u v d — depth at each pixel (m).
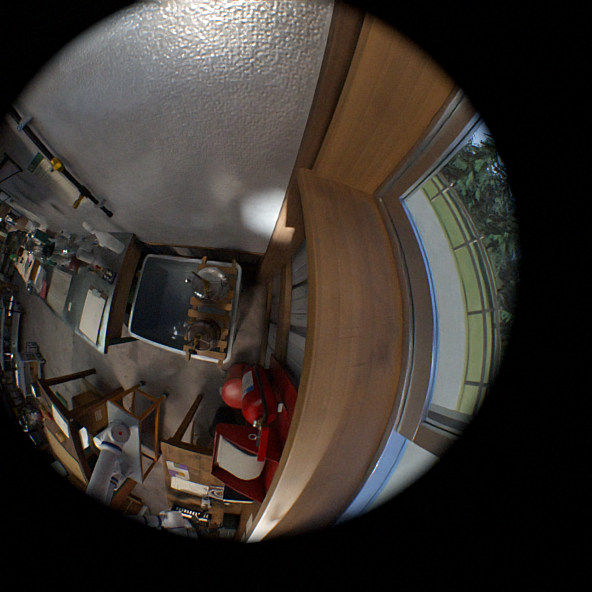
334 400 0.075
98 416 0.539
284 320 0.694
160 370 1.151
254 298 1.444
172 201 0.445
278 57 0.076
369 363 0.084
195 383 1.120
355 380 0.080
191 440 0.670
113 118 0.145
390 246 0.127
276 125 0.194
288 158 0.261
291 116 0.170
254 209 0.454
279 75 0.104
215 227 0.592
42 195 0.284
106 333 0.503
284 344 0.649
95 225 0.639
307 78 0.098
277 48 0.062
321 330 0.100
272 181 0.333
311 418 0.071
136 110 0.147
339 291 0.111
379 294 0.107
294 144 0.225
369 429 0.052
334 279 0.115
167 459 0.313
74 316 0.510
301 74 0.095
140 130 0.193
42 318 1.162
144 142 0.225
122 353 1.181
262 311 1.395
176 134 0.219
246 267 1.460
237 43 0.059
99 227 0.664
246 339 1.298
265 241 0.657
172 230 0.652
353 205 0.149
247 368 0.662
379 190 0.142
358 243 0.128
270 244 0.620
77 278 0.602
